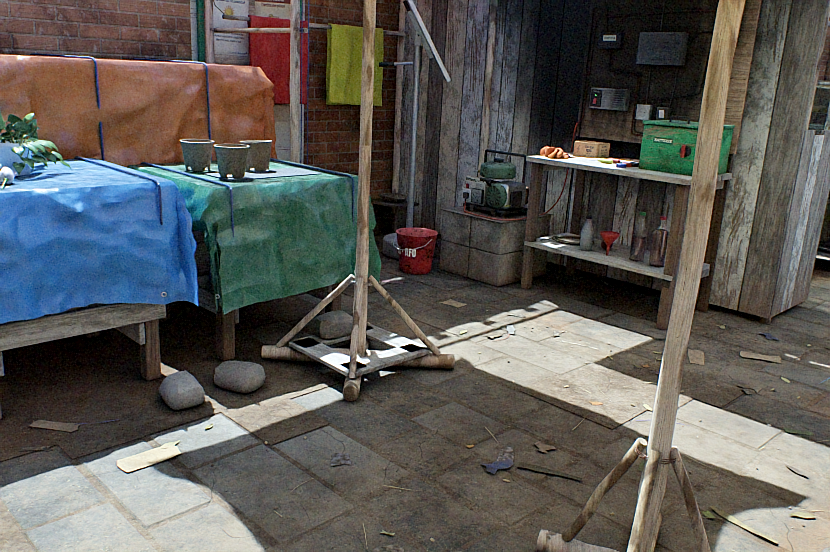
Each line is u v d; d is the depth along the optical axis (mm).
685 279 1669
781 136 3842
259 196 3050
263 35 4694
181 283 2855
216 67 3753
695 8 3980
